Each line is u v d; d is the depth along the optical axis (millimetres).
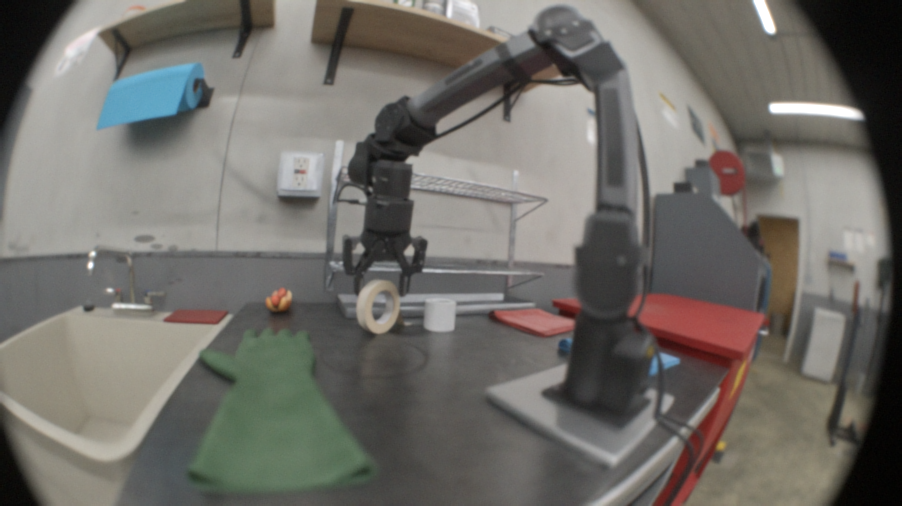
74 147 301
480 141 824
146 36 313
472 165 824
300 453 180
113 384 390
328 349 410
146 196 481
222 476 125
